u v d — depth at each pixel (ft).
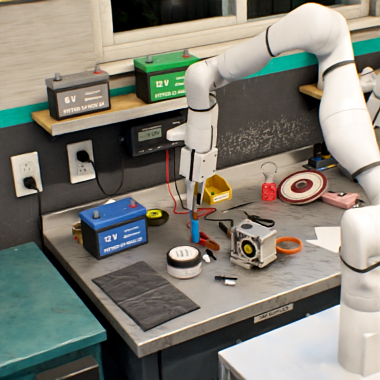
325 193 7.247
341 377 4.844
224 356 5.075
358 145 4.633
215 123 5.870
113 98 6.762
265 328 5.987
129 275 6.137
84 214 6.403
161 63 6.460
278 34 5.036
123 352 5.907
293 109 7.883
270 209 7.136
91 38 6.525
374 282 4.575
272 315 5.971
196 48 7.115
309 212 7.051
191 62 6.565
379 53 8.186
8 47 6.206
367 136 4.656
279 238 6.541
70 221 7.001
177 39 7.046
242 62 5.337
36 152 6.633
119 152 6.968
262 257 6.043
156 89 6.514
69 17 6.366
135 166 7.194
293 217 6.972
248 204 7.248
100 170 7.025
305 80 7.825
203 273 6.141
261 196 7.397
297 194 7.252
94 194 7.085
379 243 4.461
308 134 8.102
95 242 6.317
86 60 6.574
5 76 6.279
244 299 5.779
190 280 6.052
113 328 5.987
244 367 4.965
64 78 6.236
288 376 4.869
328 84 4.907
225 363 5.063
